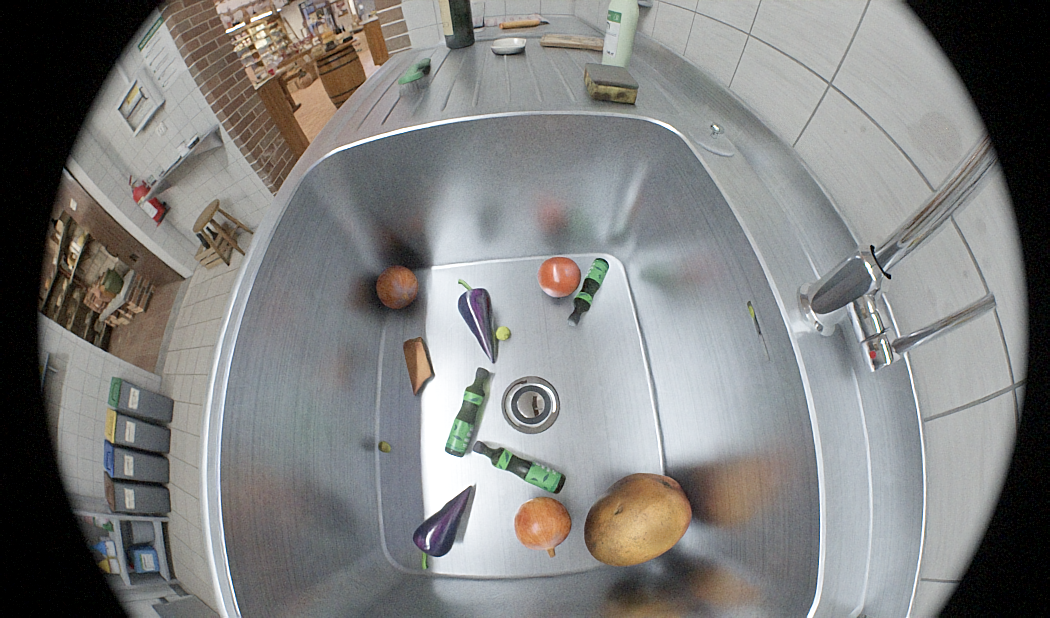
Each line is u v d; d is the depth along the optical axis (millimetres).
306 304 281
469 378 445
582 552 339
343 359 352
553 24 595
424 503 367
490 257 525
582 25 603
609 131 307
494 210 422
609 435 409
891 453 97
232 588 82
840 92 100
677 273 344
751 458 208
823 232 175
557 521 301
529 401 428
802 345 164
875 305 107
